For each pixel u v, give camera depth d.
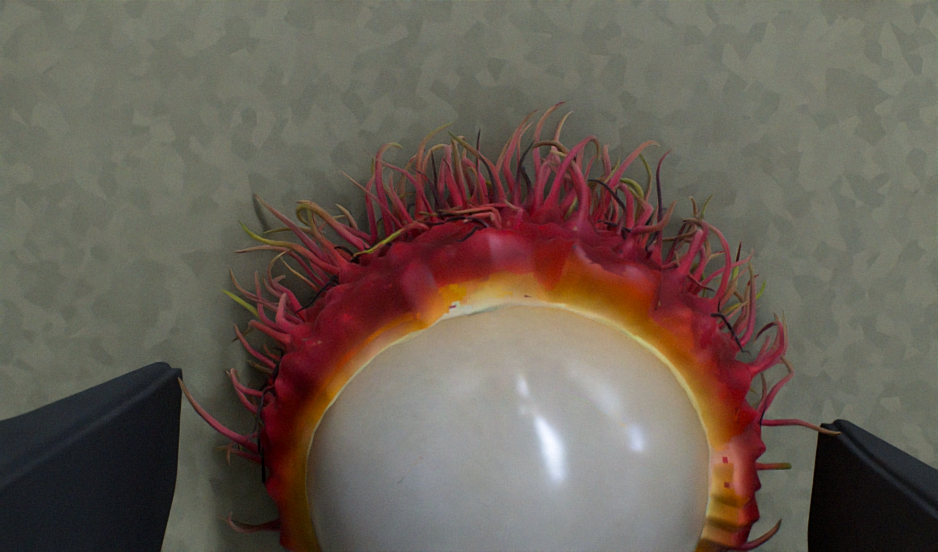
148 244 0.140
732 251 0.147
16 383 0.142
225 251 0.141
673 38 0.141
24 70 0.135
